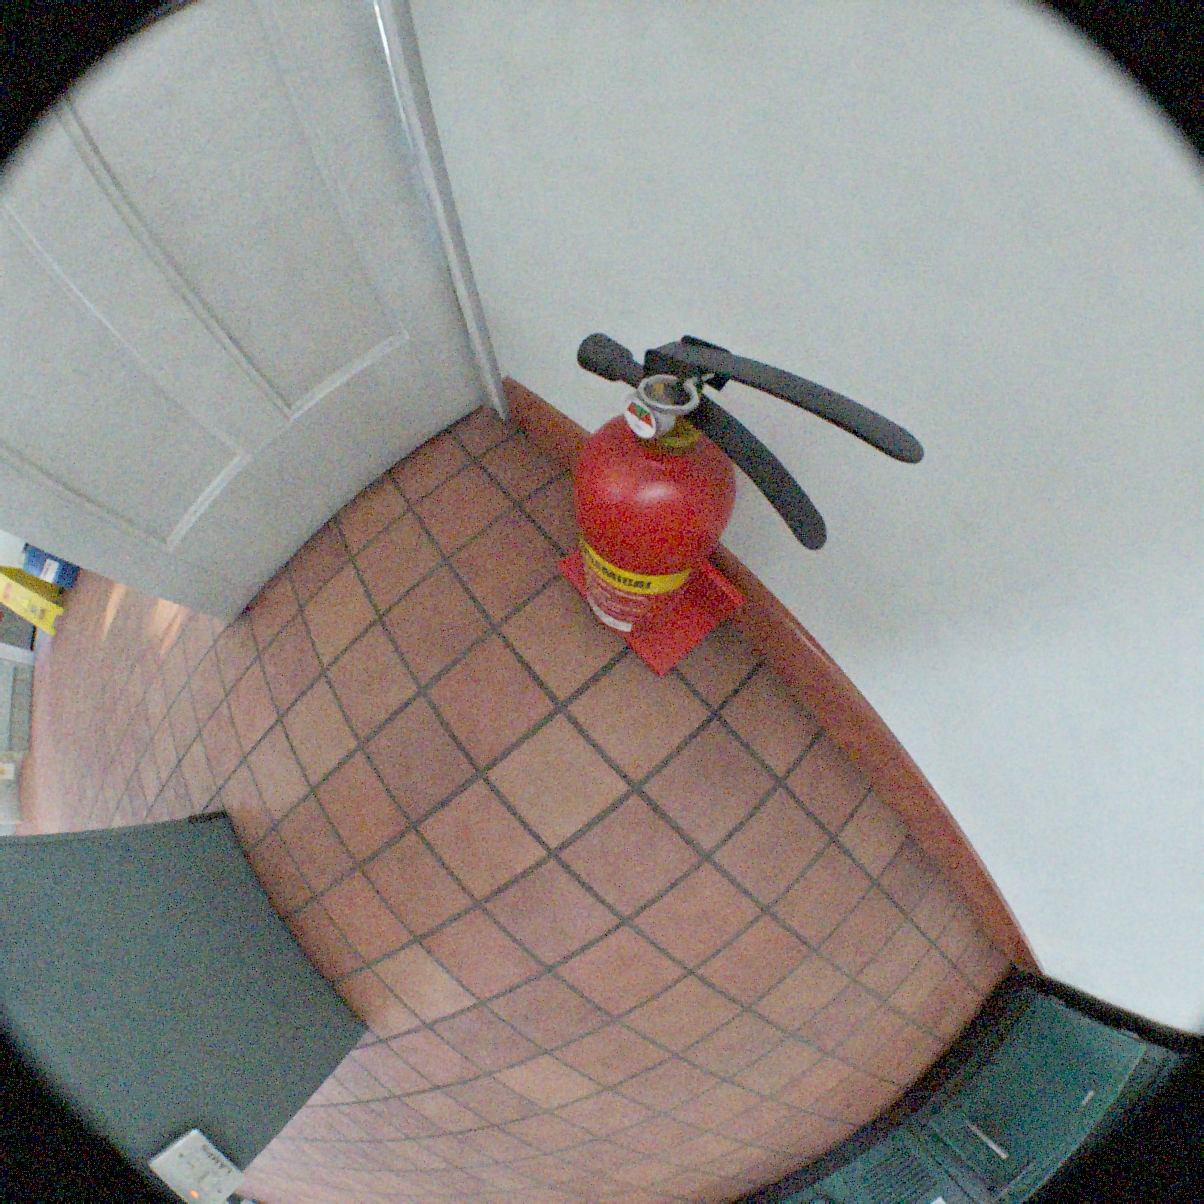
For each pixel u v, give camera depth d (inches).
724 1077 7.94
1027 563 4.08
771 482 5.28
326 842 13.83
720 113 2.23
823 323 5.08
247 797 14.09
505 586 19.40
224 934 6.72
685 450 6.49
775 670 17.41
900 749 11.67
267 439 13.05
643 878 14.12
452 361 19.12
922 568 7.01
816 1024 9.13
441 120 4.31
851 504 8.00
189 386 7.23
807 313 5.18
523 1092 7.53
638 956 12.35
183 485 10.01
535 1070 8.58
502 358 18.07
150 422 6.45
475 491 21.67
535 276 10.22
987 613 5.63
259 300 7.47
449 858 14.25
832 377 5.93
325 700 16.92
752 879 13.82
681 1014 10.60
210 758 14.64
